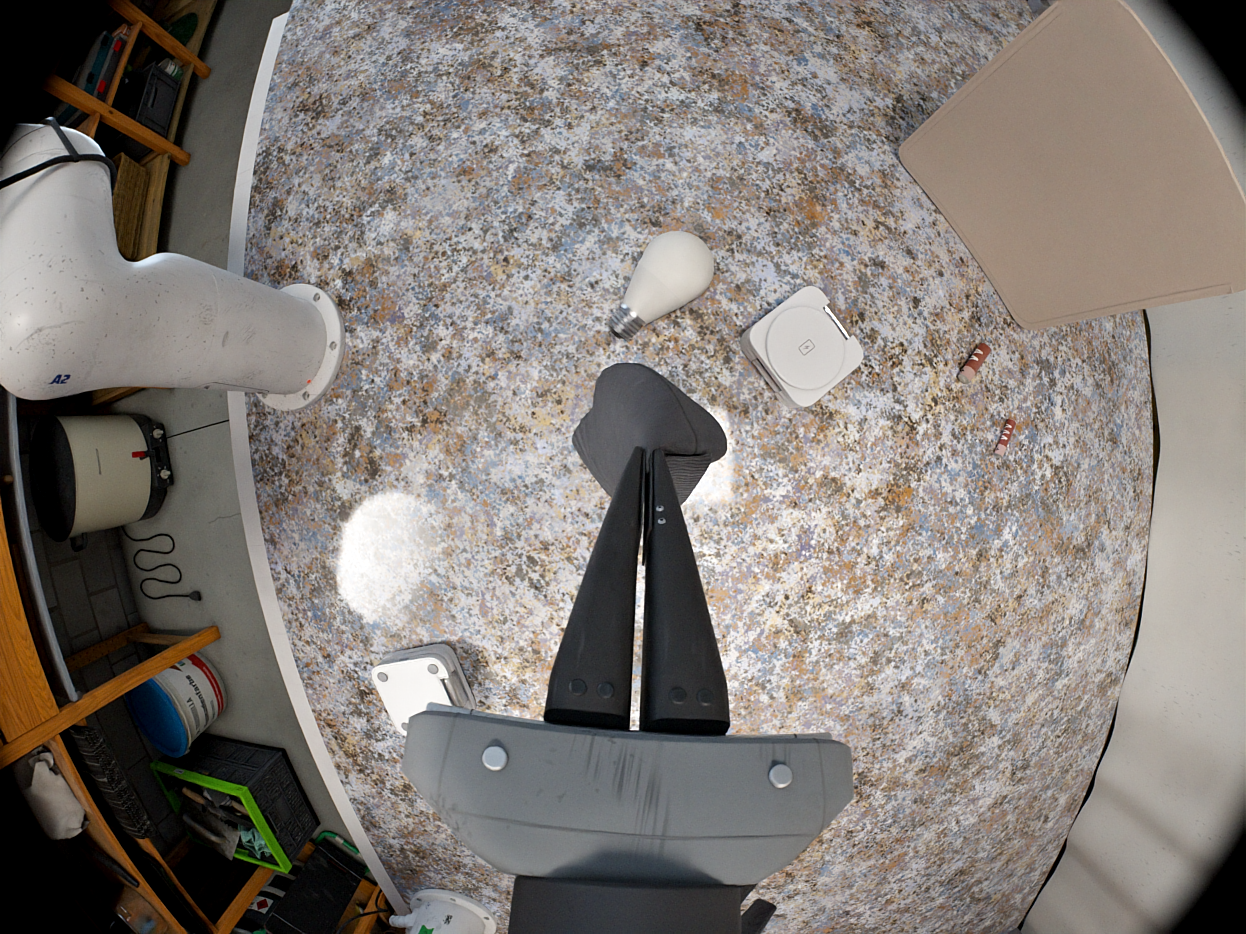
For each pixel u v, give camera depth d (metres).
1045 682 0.455
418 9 0.357
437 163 0.380
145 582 1.153
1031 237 0.316
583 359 0.403
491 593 0.418
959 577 0.433
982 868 0.490
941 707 0.448
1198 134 0.114
